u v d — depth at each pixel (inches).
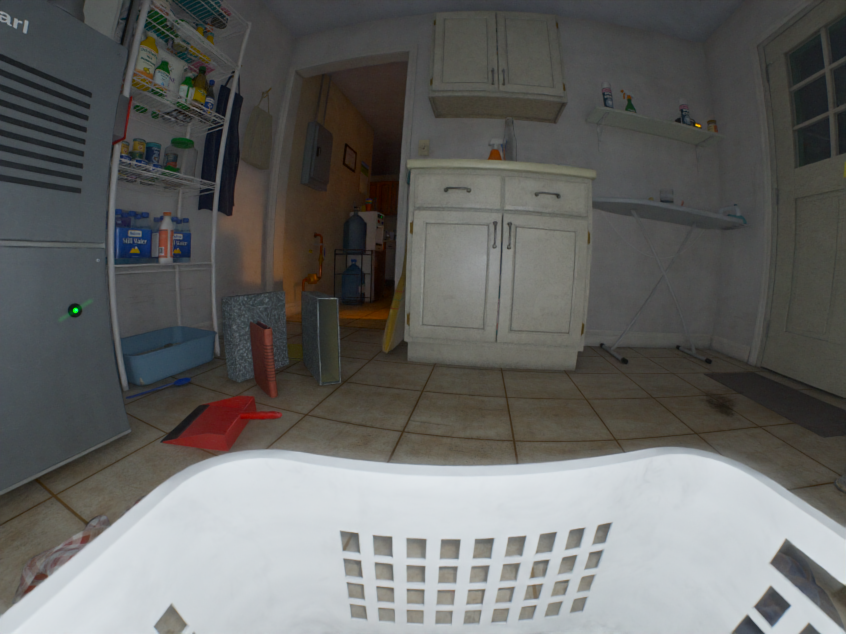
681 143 62.15
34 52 9.87
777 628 4.50
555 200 47.42
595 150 66.84
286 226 92.49
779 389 35.31
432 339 53.99
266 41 61.68
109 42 14.21
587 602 9.86
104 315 18.88
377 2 61.44
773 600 7.48
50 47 10.61
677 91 59.78
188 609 5.53
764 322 47.81
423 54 69.27
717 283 65.38
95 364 17.87
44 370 13.51
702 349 66.70
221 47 48.21
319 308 51.38
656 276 68.44
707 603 6.86
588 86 64.32
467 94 58.58
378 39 70.10
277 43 66.26
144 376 32.49
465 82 57.80
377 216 136.87
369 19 68.61
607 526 17.02
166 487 6.81
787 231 41.04
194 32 31.10
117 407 19.76
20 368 11.88
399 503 9.95
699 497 8.90
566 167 45.83
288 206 92.02
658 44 58.23
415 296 52.67
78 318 16.38
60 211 14.14
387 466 10.43
